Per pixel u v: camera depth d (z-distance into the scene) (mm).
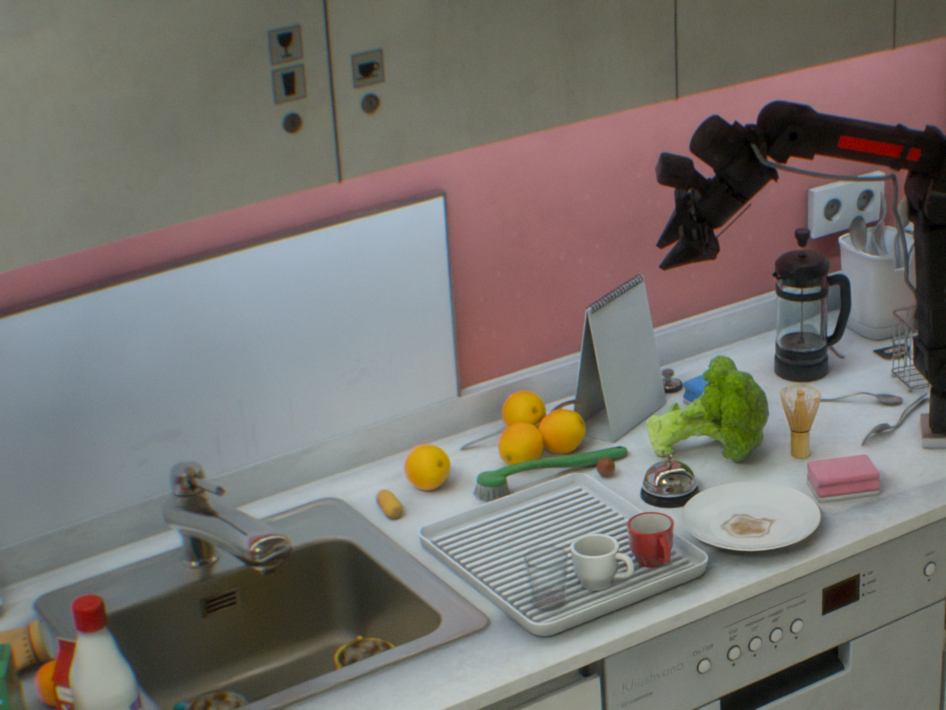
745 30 2673
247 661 2755
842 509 2840
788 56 2738
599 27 2525
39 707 2408
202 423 2747
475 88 2447
